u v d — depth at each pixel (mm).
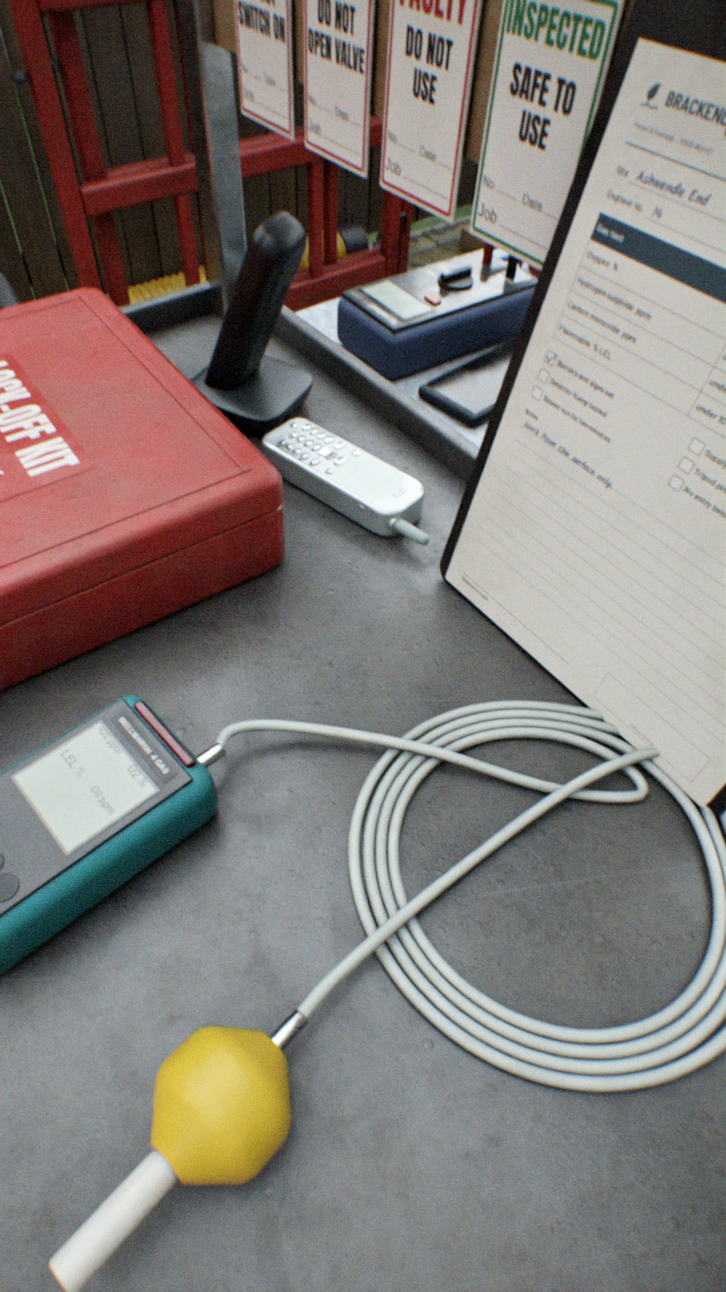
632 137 324
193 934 358
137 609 460
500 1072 324
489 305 774
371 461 550
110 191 1717
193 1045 288
